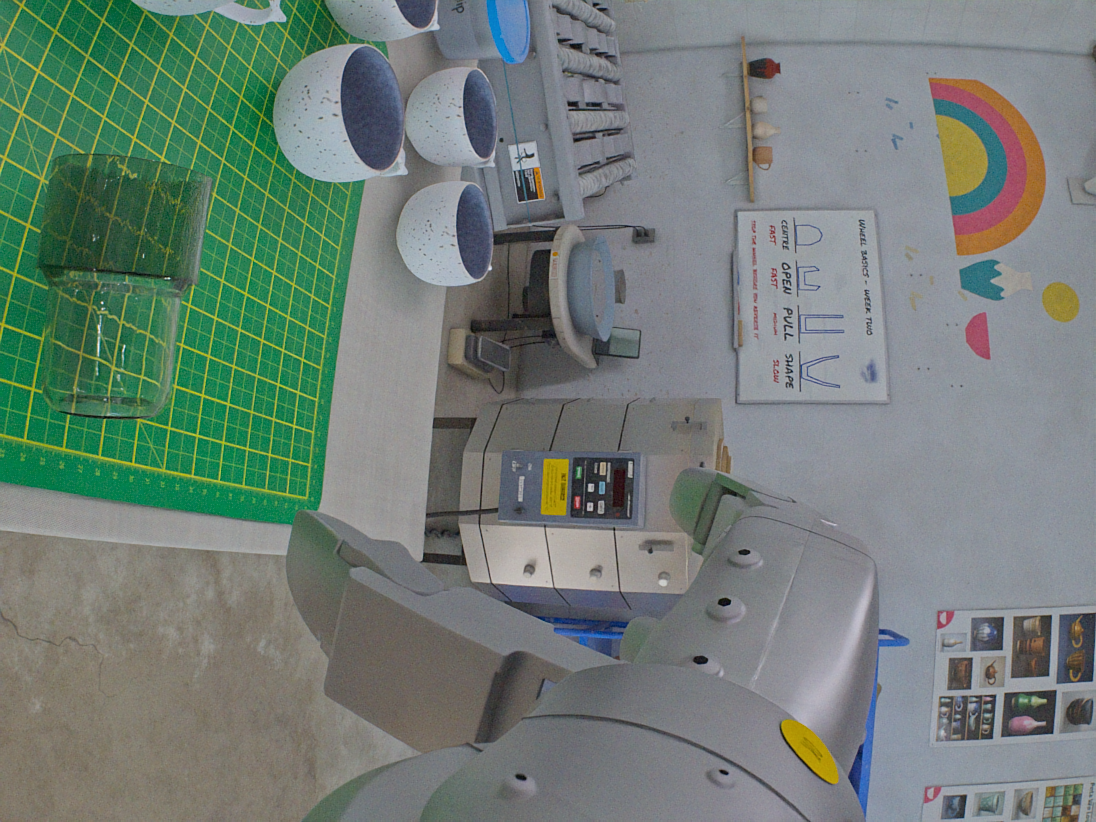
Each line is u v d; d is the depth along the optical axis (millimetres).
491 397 3261
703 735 69
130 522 352
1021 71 3322
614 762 60
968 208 3259
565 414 2508
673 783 58
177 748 1322
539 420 2505
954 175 3307
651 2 3440
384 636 122
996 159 3269
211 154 404
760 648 103
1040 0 2936
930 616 2952
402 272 677
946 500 3035
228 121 416
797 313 3346
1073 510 2877
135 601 1256
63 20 273
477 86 686
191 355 400
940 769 2794
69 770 1026
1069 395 2977
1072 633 2764
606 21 2016
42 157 278
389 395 657
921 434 3119
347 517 584
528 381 3602
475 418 2578
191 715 1380
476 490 2407
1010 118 3290
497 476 2400
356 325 598
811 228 3410
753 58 3691
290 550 164
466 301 2968
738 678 97
